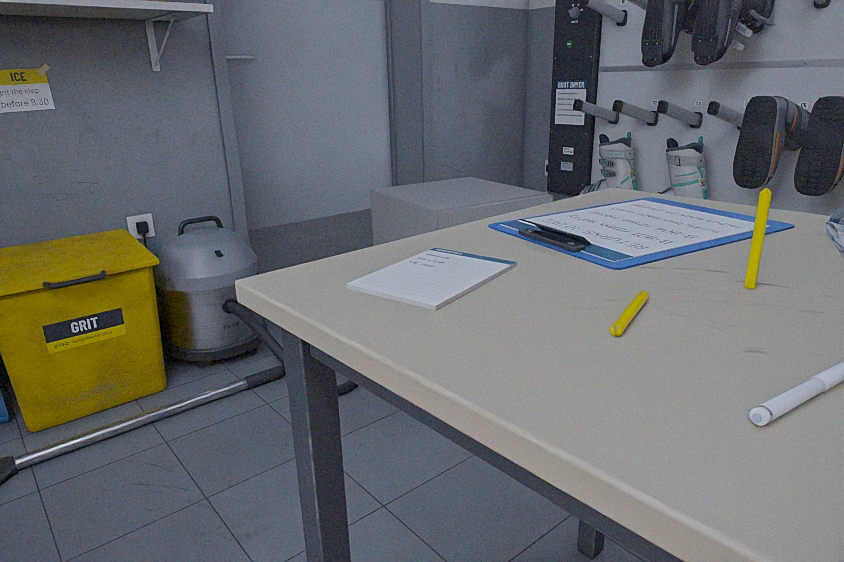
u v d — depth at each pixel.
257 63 2.460
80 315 1.651
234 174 2.250
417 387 0.395
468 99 2.937
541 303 0.514
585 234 0.714
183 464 1.511
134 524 1.310
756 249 0.521
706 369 0.394
